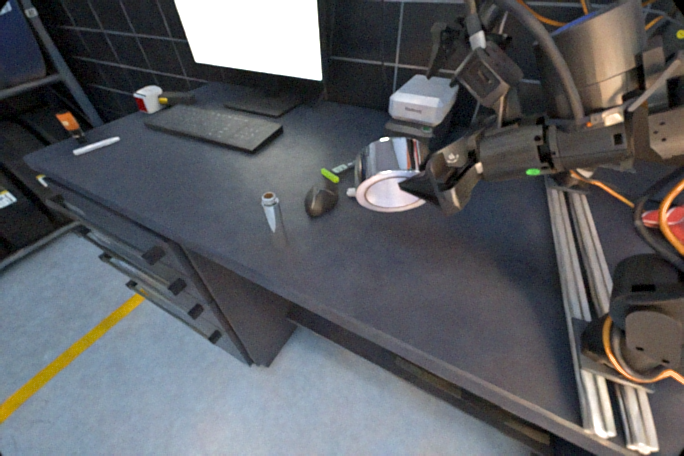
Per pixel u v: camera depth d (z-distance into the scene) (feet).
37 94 6.215
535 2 2.007
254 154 2.467
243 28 2.708
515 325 1.294
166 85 4.581
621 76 0.632
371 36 2.660
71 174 2.320
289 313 3.983
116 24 4.249
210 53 3.095
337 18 2.704
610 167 2.168
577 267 1.436
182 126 2.808
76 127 2.620
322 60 2.533
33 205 5.057
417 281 1.483
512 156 0.861
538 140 0.820
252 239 1.732
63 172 2.346
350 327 1.398
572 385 1.112
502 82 0.785
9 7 3.966
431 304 1.384
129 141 2.719
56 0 4.577
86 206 2.495
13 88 4.638
